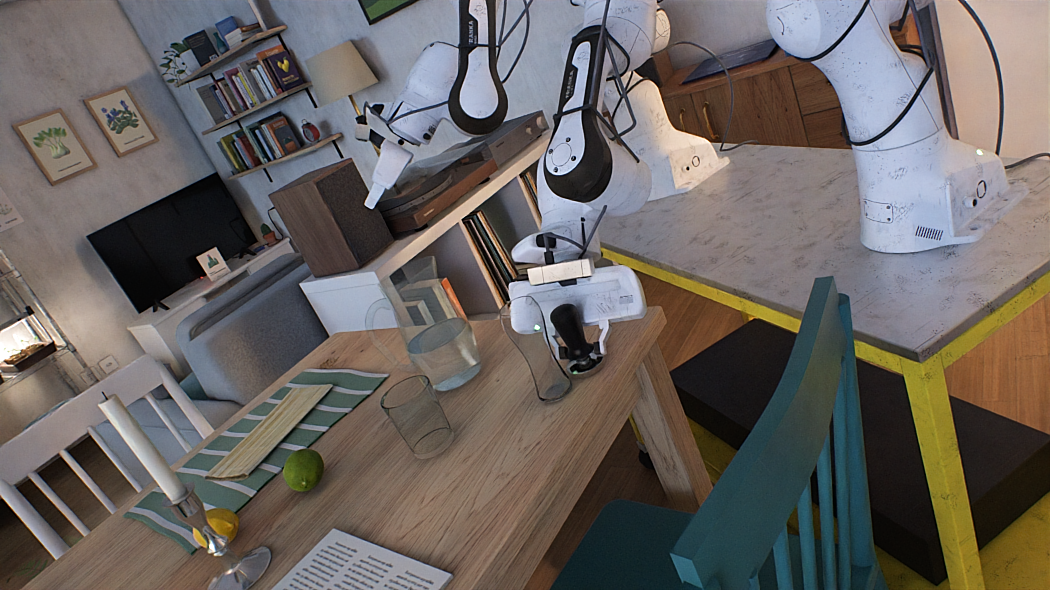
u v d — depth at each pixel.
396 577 0.743
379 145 1.216
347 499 0.932
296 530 0.913
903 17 0.797
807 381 0.584
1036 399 1.575
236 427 1.308
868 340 0.776
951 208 0.849
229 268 4.723
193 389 2.316
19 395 3.891
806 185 1.217
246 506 1.024
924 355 0.715
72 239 4.184
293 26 3.846
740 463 0.516
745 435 1.418
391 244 2.053
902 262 0.874
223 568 0.855
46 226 4.079
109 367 4.272
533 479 0.811
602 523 1.127
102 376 4.245
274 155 4.258
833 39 0.779
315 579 0.795
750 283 0.982
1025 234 0.820
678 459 1.122
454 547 0.758
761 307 0.953
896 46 0.796
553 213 1.010
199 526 0.831
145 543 1.044
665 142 1.436
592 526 1.130
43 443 1.419
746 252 1.075
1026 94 2.177
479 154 2.361
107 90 4.422
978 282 0.774
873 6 0.767
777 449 0.535
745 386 1.523
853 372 0.739
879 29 0.778
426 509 0.841
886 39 0.784
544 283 0.952
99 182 4.336
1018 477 1.071
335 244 1.922
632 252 1.261
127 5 4.490
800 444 0.565
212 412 1.888
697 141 1.473
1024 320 1.825
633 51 0.982
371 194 1.206
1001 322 0.755
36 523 1.379
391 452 0.998
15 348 3.898
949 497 0.786
